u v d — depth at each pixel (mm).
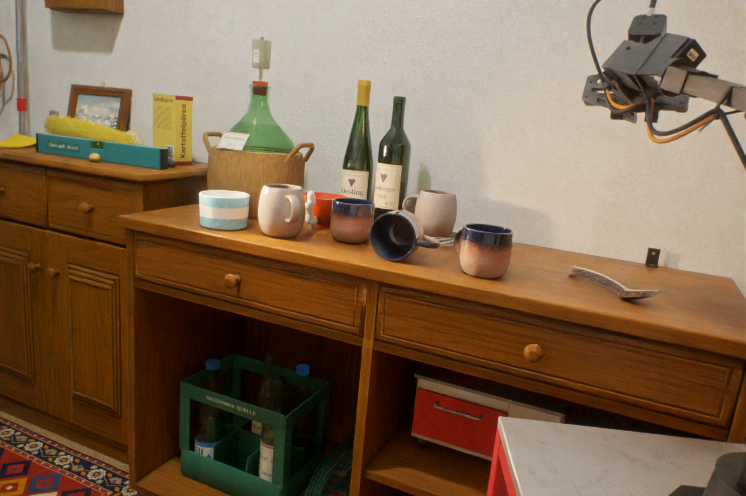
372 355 1048
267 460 1319
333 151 1497
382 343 1036
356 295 1033
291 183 1333
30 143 1626
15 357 1654
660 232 1211
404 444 1209
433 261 1073
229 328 1620
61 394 1610
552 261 1160
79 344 1528
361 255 1070
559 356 899
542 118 1269
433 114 1370
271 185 1179
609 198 1241
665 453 758
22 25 1816
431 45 1343
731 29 1100
